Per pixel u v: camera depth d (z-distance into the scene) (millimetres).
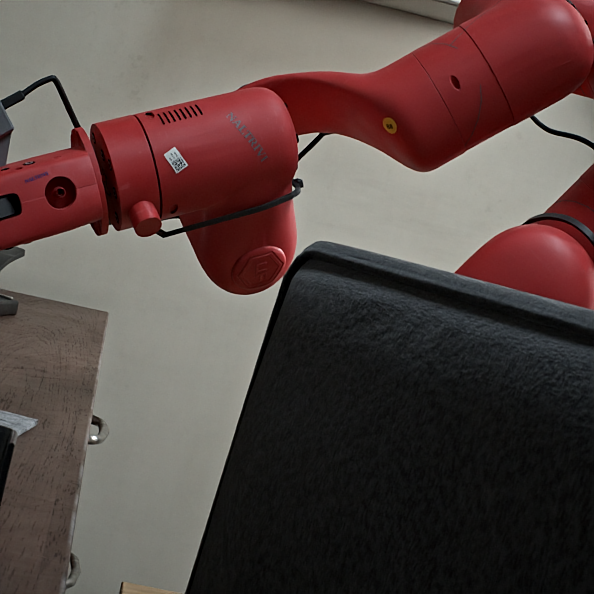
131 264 1683
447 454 458
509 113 920
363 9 1686
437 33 1701
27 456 760
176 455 1716
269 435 568
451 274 507
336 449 515
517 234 929
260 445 572
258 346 1714
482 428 444
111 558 1719
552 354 428
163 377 1703
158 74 1663
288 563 523
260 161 870
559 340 433
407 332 503
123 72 1657
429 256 1730
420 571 452
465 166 1723
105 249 1677
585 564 377
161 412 1708
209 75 1671
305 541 516
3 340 1195
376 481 486
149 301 1691
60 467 752
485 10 941
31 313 1447
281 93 964
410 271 526
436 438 466
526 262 917
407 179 1716
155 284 1690
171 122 857
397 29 1694
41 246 1667
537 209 1741
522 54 901
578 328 427
